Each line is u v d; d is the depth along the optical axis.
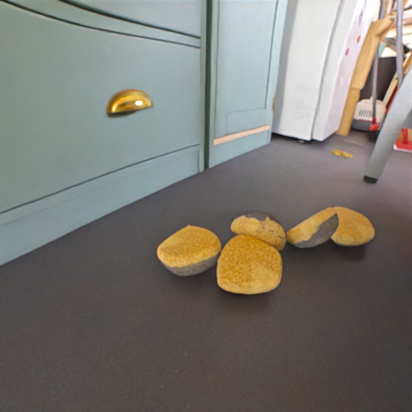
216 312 0.249
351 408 0.164
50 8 0.239
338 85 0.855
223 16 0.460
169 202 0.474
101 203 0.409
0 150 0.245
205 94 0.548
